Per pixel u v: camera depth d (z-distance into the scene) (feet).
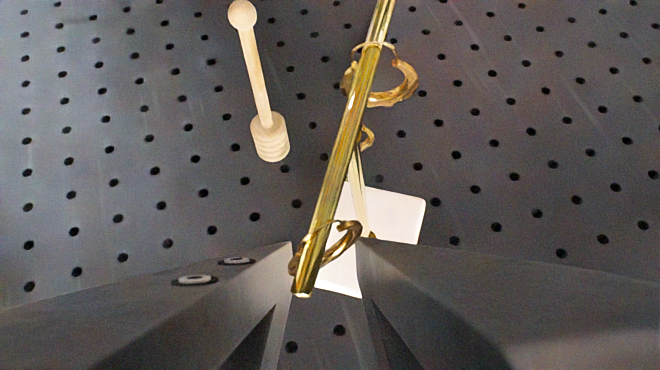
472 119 1.000
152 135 1.013
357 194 0.352
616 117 0.989
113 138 1.011
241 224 0.902
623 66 1.055
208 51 1.124
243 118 1.024
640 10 1.136
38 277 0.865
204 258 0.871
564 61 1.068
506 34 1.115
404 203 0.526
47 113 1.051
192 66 1.103
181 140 1.002
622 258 0.842
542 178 0.926
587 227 0.873
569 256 0.847
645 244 0.853
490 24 1.132
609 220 0.878
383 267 0.235
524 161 0.946
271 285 0.279
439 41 1.112
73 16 1.200
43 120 1.042
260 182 0.945
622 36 1.115
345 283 0.505
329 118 1.015
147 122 1.028
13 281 0.864
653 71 1.045
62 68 1.115
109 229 0.907
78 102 1.063
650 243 0.854
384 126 1.000
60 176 0.969
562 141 0.965
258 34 1.145
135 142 1.004
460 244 0.866
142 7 1.207
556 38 1.103
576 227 0.874
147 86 1.078
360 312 0.813
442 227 0.884
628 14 1.131
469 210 0.898
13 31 1.182
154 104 1.052
